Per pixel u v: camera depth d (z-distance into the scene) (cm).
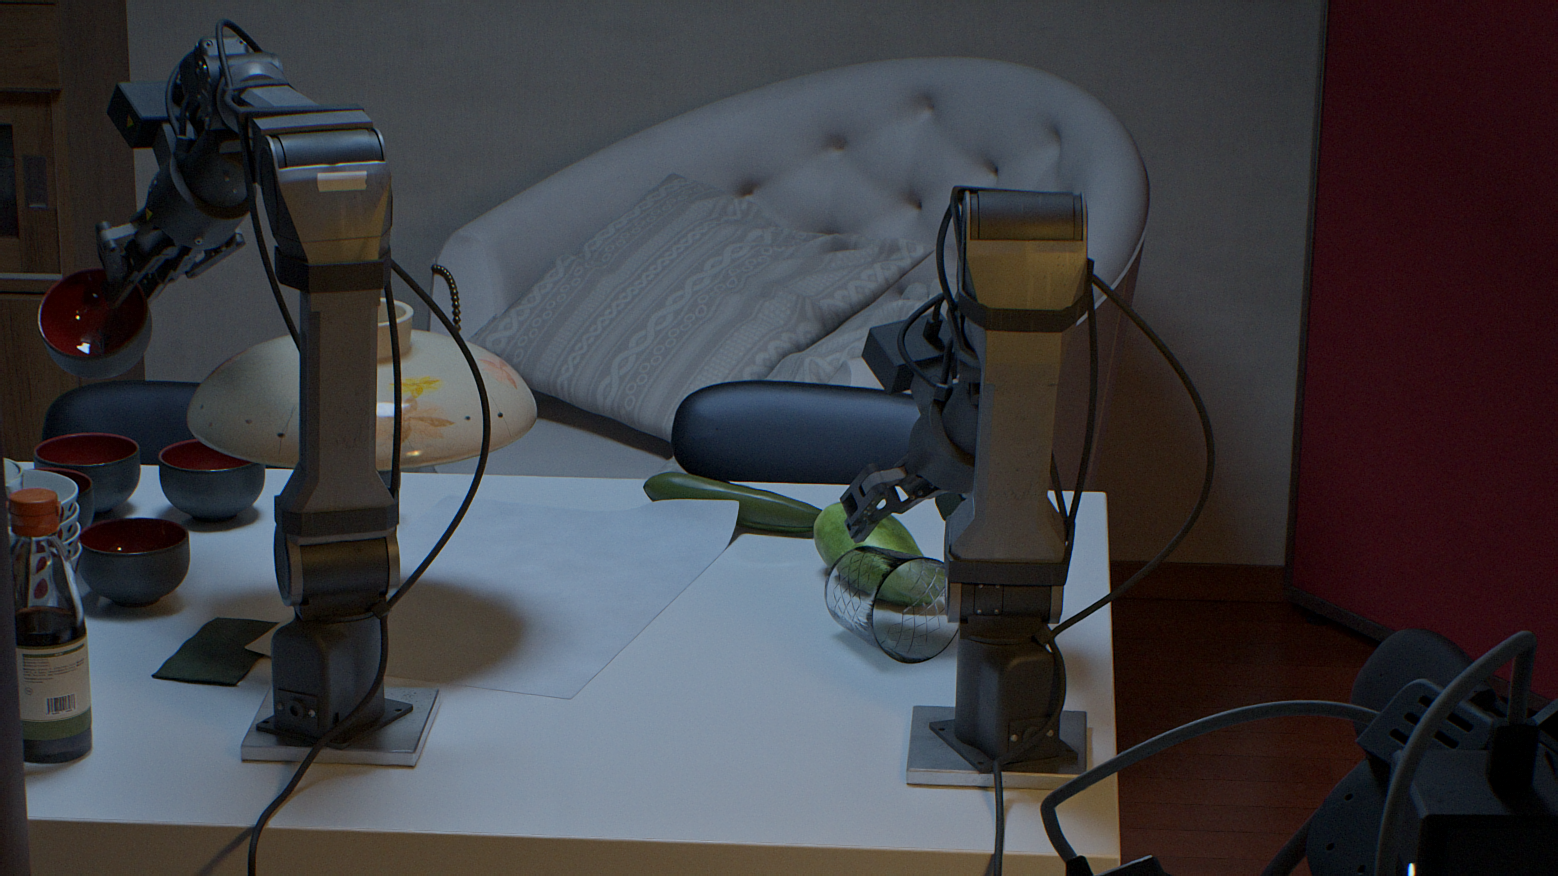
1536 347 482.7
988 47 512.4
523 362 473.1
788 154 493.0
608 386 465.4
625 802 293.7
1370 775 132.0
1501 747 109.8
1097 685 315.0
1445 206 490.9
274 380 313.4
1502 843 108.9
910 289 452.1
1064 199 276.3
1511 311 485.0
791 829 289.2
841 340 438.4
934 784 296.4
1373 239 503.1
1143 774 483.3
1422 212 494.6
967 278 276.5
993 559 292.0
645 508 350.1
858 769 299.4
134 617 328.7
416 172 525.2
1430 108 489.5
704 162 493.5
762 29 514.0
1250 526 534.3
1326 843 131.6
